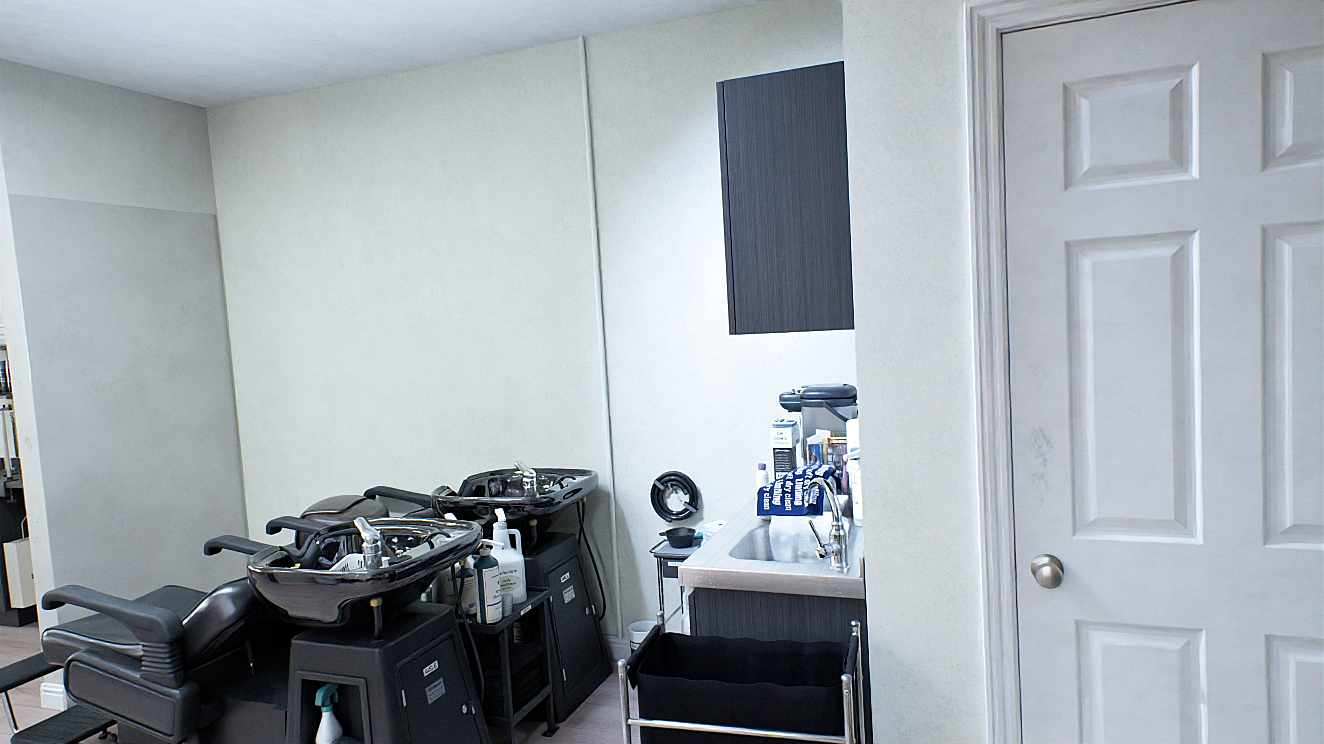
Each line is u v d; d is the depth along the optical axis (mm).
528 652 3088
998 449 1870
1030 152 1805
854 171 1935
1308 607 1703
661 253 3595
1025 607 1892
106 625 3029
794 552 2504
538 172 3771
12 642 4592
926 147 1875
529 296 3845
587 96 3632
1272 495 1714
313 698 2631
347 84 4098
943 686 1970
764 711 1799
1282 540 1714
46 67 3678
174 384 4208
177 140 4273
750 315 2056
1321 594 1693
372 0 3099
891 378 1948
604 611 3673
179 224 4260
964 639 1943
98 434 3854
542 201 3777
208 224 4415
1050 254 1808
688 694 1841
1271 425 1703
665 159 3550
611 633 3851
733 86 2020
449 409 4060
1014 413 1863
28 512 3685
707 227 3511
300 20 3262
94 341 3849
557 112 3710
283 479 4478
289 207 4296
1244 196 1677
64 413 3721
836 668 1987
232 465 4508
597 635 3640
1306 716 1723
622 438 3741
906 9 1865
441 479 4114
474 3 3179
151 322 4105
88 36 3331
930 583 1959
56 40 3360
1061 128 1780
